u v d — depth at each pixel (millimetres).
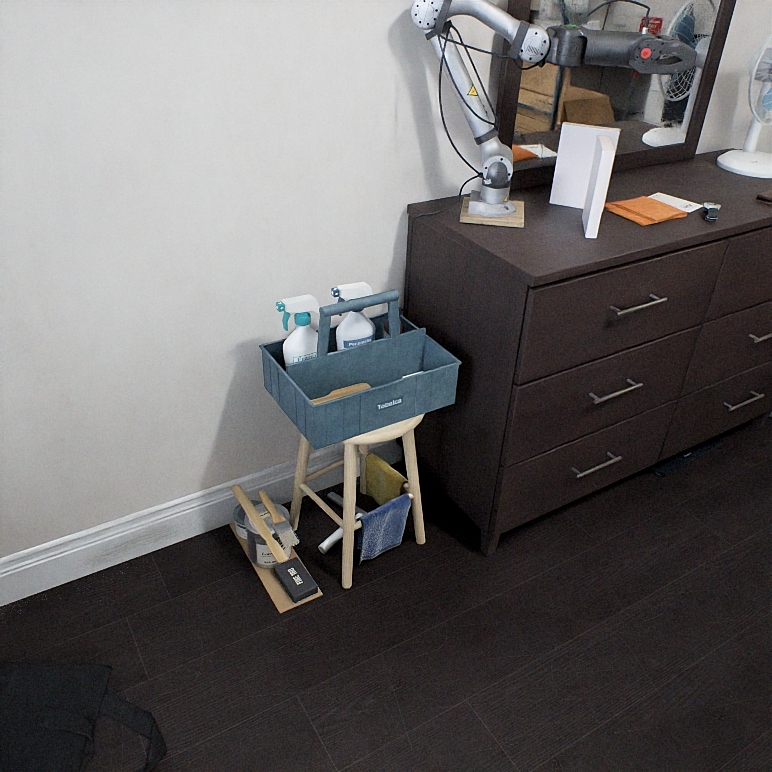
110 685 1508
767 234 1728
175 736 1419
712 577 1810
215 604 1695
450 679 1546
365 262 1735
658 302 1567
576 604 1727
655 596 1753
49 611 1662
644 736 1447
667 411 1914
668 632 1664
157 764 1370
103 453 1622
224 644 1603
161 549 1836
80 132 1262
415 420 1573
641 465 1993
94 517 1698
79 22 1176
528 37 1393
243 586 1743
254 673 1544
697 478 2135
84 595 1704
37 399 1473
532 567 1822
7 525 1585
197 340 1601
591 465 1846
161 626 1638
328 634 1634
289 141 1476
